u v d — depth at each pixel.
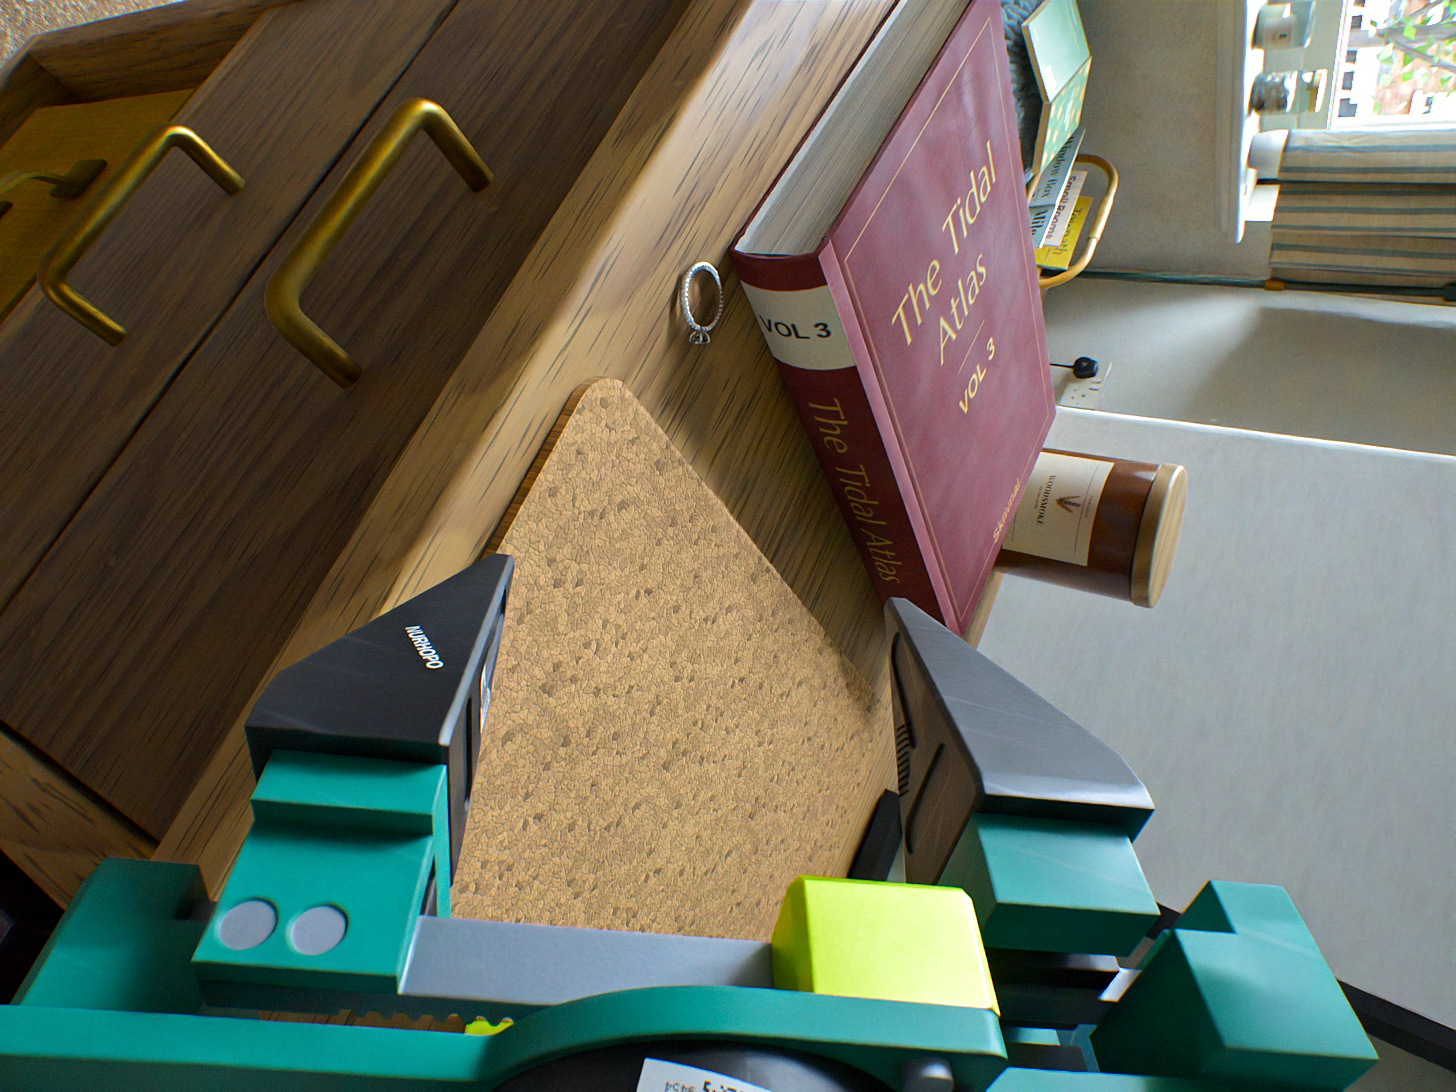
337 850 0.118
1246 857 0.493
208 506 0.282
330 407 0.281
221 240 0.373
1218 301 2.287
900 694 0.172
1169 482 0.479
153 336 0.356
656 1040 0.097
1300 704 0.517
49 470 0.337
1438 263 1.829
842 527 0.391
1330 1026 0.114
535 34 0.347
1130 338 2.338
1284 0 1.833
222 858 0.194
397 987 0.108
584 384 0.246
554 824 0.269
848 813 0.449
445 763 0.126
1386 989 0.444
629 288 0.255
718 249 0.284
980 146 0.347
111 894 0.120
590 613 0.263
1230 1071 0.114
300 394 0.291
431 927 0.116
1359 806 0.483
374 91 0.382
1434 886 0.455
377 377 0.278
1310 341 2.139
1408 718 0.493
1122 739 0.546
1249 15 1.727
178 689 0.246
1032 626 0.601
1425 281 1.923
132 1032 0.101
